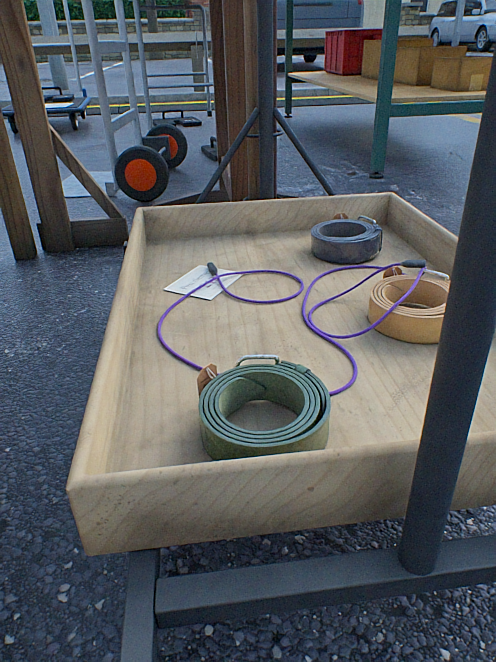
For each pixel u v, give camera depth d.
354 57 2.714
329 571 0.341
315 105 3.794
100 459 0.375
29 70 1.043
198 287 0.693
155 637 0.317
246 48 0.816
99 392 0.405
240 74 0.939
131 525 0.342
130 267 0.637
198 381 0.451
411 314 0.552
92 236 1.252
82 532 0.340
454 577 0.342
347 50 2.687
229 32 0.904
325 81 2.442
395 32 1.581
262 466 0.332
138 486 0.325
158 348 0.570
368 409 0.467
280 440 0.384
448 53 2.036
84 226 1.237
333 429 0.444
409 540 0.327
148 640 0.306
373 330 0.593
